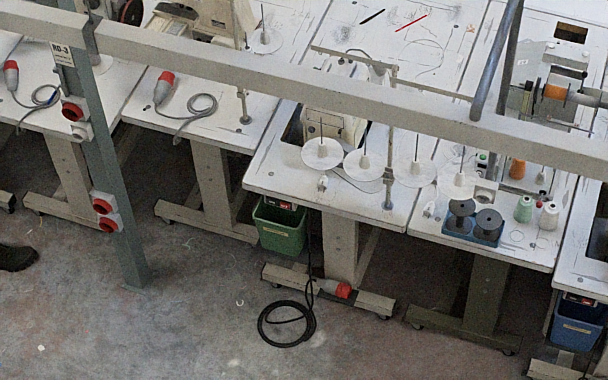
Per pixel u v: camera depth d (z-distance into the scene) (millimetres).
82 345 4221
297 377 4107
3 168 4786
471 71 3979
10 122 3943
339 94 2213
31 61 4098
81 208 4391
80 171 4144
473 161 3721
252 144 3802
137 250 4187
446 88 3932
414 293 4316
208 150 3976
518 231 3536
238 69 2266
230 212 4280
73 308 4327
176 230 4545
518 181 3615
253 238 4364
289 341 4204
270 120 3875
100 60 3782
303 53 4066
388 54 4046
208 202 4280
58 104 3955
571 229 3533
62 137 3892
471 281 3769
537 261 3462
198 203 4520
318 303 4304
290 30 4142
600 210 4423
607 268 3434
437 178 3388
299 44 4094
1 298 4366
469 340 4176
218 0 3840
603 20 4144
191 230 4543
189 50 2295
